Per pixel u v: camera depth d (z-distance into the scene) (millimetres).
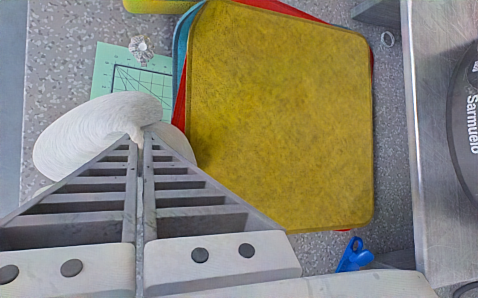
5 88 972
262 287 62
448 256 284
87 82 238
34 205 81
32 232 76
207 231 92
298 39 320
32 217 77
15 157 968
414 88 286
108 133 126
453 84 297
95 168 100
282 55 309
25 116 219
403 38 296
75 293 62
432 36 301
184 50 268
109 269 67
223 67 278
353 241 330
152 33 262
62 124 174
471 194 292
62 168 175
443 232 284
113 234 83
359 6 348
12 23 994
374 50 373
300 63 318
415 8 294
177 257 73
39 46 226
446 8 314
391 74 382
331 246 322
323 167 319
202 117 266
